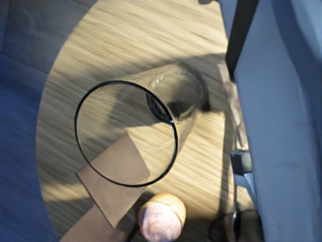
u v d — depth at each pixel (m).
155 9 0.385
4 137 1.541
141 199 0.492
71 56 0.439
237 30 0.079
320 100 0.051
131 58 0.416
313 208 0.078
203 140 0.429
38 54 1.320
